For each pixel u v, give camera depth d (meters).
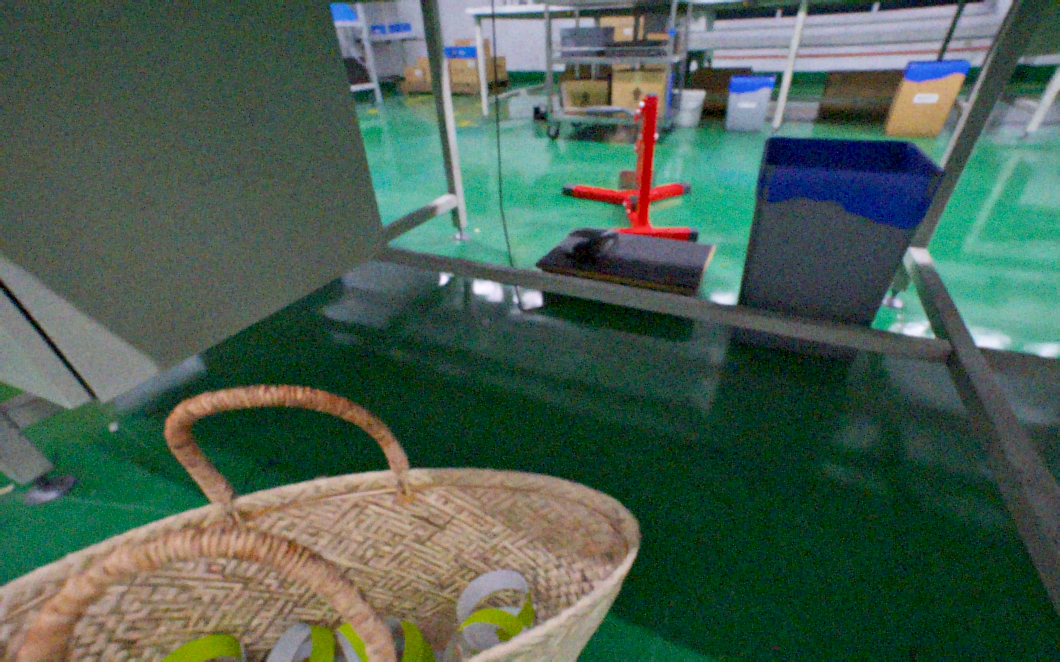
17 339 0.408
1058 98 3.130
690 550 0.698
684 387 1.016
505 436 0.907
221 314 0.551
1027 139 2.821
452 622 0.553
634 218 1.795
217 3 0.488
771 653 0.580
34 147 0.394
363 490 0.405
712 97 3.872
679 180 2.373
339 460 0.865
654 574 0.669
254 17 0.521
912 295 1.325
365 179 0.706
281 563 0.201
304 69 0.583
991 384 0.736
